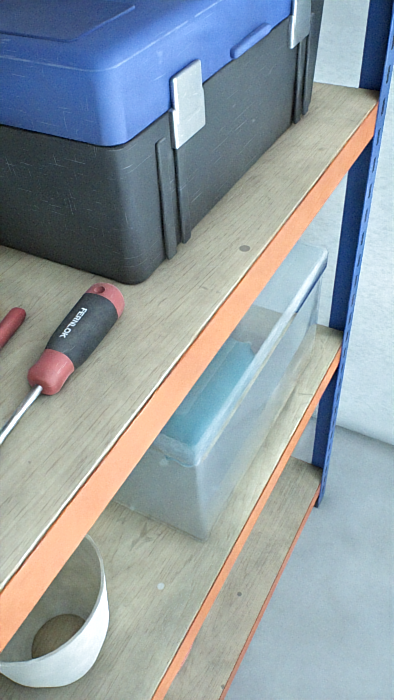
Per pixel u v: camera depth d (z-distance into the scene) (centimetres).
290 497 126.4
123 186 43.2
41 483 37.1
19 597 34.2
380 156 101.7
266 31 53.3
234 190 60.0
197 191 53.2
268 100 60.5
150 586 73.4
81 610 71.3
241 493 81.8
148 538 77.9
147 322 46.9
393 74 92.4
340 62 95.0
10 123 43.6
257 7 52.0
